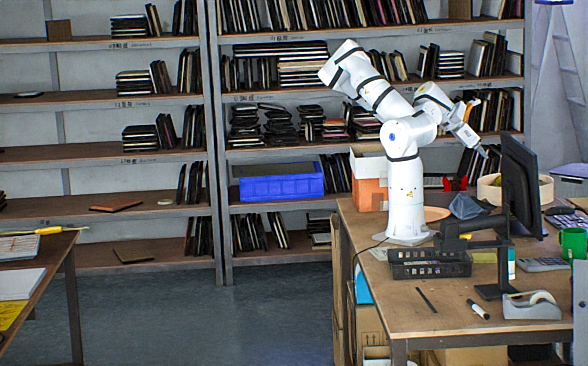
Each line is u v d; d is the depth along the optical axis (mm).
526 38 5715
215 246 5855
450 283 3048
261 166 6155
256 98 5690
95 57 6377
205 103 5678
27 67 6365
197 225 5899
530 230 3464
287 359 4771
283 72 5797
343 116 6101
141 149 5814
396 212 3504
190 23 5695
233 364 4744
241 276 6082
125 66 6400
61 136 6228
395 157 3453
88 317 5500
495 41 5846
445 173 6415
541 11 7557
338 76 3672
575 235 3194
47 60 6364
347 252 4228
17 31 6317
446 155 6650
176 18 5690
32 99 5791
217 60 5633
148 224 6622
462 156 6194
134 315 5490
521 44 6528
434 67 5839
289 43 5834
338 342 4419
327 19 5751
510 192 3537
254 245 6021
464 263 3085
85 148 6027
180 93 5784
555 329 2691
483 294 2895
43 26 6319
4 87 6383
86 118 6453
